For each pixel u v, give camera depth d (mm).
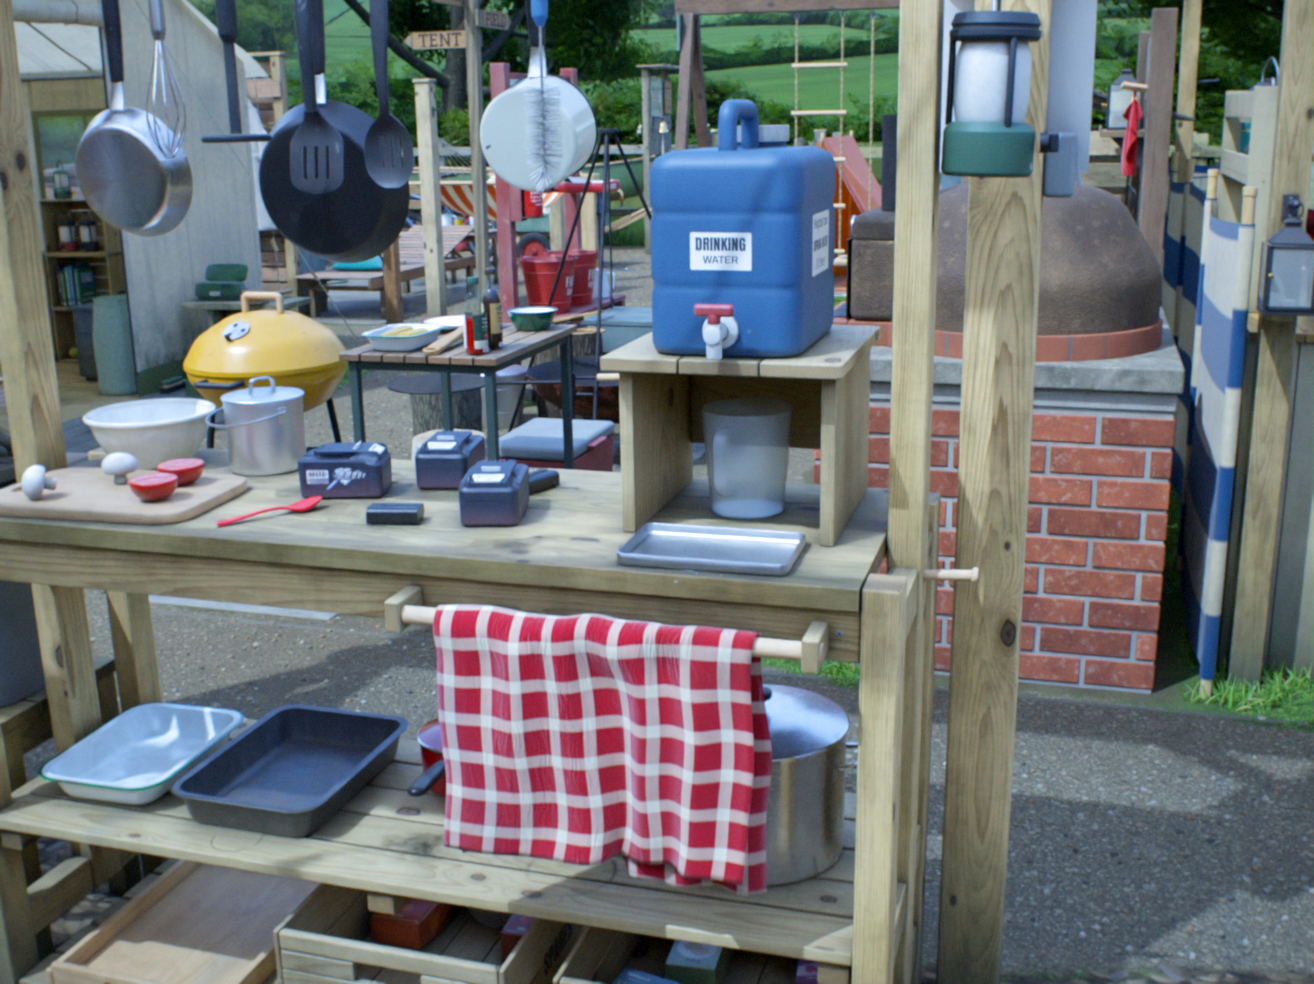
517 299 6695
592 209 7651
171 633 3857
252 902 2354
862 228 3405
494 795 1709
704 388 2002
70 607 2231
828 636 1608
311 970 1981
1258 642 3293
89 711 2289
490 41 32091
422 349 3808
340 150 1852
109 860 2358
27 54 8082
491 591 1726
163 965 2176
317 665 3614
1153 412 3176
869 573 1652
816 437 1972
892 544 1773
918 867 2064
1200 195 4621
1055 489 3281
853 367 1795
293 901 2356
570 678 1643
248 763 2217
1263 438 3174
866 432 1941
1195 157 11631
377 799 2125
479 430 5850
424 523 1862
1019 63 1588
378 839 2005
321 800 2002
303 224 2012
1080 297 3190
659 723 1627
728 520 1852
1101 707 3274
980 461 1934
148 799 2106
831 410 1685
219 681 3518
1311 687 3359
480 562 1707
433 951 2209
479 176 9163
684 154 1655
